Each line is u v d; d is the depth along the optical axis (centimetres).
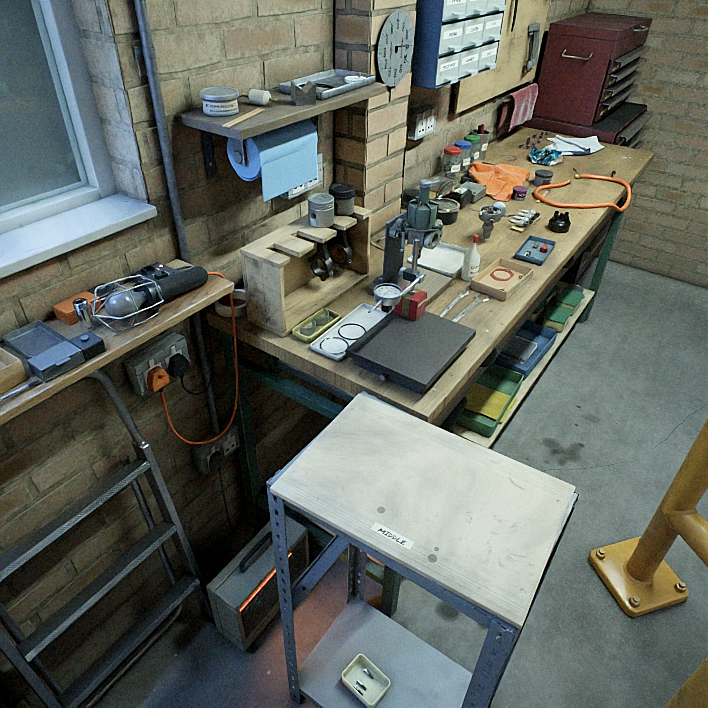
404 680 147.2
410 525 89.6
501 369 230.8
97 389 122.2
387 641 155.0
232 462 177.2
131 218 110.9
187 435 153.6
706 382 265.8
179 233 122.8
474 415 214.7
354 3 136.0
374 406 111.5
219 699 151.2
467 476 98.0
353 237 149.2
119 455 134.9
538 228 183.7
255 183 139.3
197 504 169.6
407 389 117.8
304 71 139.1
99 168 114.1
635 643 166.7
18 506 116.4
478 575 83.1
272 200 146.9
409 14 148.4
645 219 337.4
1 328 99.4
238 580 149.8
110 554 145.4
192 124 111.2
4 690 132.1
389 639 155.5
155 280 106.8
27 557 110.1
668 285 338.6
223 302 142.2
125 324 105.6
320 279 145.3
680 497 154.5
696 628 170.9
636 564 176.3
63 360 92.2
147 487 147.8
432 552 85.9
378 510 91.7
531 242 174.6
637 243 346.8
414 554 85.5
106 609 152.3
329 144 158.3
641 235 343.2
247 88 125.9
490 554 85.9
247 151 120.0
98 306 108.4
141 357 126.2
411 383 114.5
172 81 109.6
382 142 160.6
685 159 310.3
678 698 96.0
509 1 212.3
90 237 105.0
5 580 120.7
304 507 92.0
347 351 120.8
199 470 160.9
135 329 104.5
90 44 100.9
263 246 125.1
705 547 149.2
